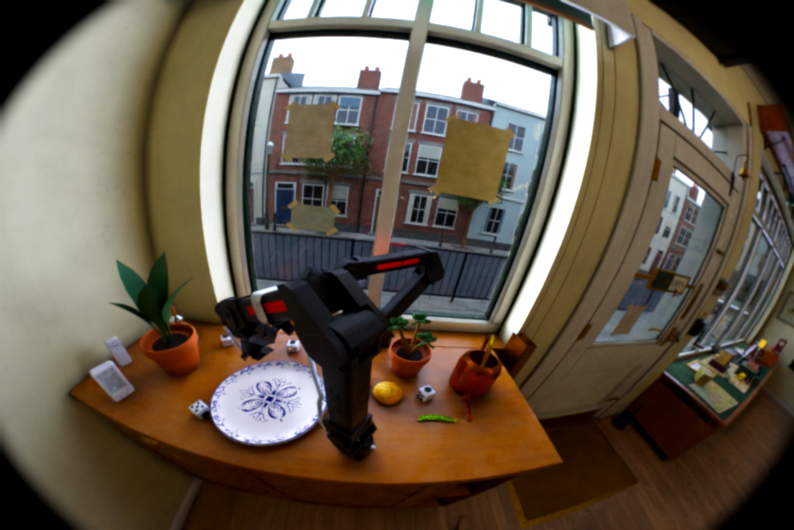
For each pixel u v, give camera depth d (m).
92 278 0.357
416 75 0.465
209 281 0.629
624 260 0.639
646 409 1.081
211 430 0.330
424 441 0.399
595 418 1.273
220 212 0.609
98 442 0.257
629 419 1.184
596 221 0.569
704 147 0.401
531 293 0.719
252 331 0.391
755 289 0.950
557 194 0.618
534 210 0.671
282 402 0.443
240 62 0.395
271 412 0.409
